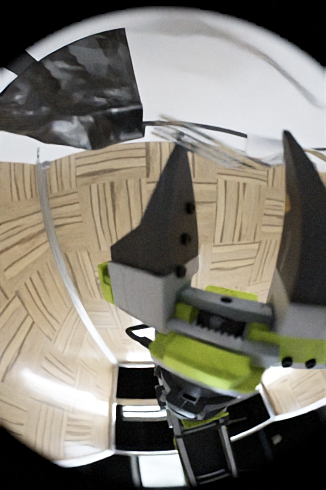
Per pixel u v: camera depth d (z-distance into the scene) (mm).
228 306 54
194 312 68
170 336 51
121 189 309
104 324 490
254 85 55
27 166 198
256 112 105
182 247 63
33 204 247
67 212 313
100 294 425
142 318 66
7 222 167
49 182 272
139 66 50
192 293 67
